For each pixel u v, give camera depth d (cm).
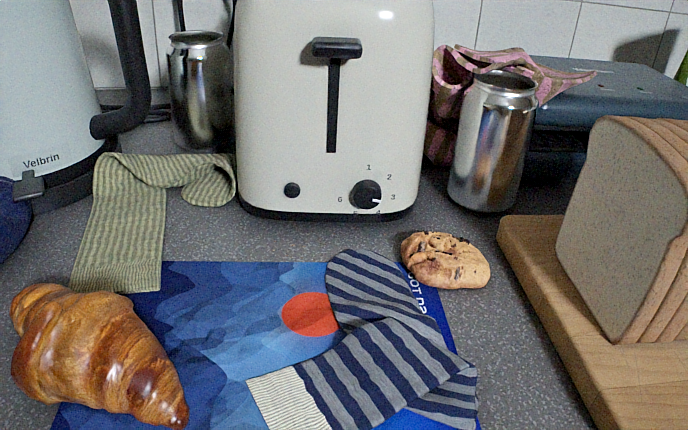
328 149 38.8
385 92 36.8
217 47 49.0
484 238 42.8
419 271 36.7
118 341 25.2
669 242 24.6
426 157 55.7
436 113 53.3
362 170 40.0
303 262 38.8
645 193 26.5
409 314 32.9
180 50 47.9
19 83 38.4
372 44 35.1
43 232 40.5
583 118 46.8
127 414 26.4
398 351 29.6
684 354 28.8
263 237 41.5
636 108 46.9
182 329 32.2
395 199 42.0
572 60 58.5
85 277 35.5
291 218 42.3
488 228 44.2
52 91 40.7
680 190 23.8
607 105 46.6
